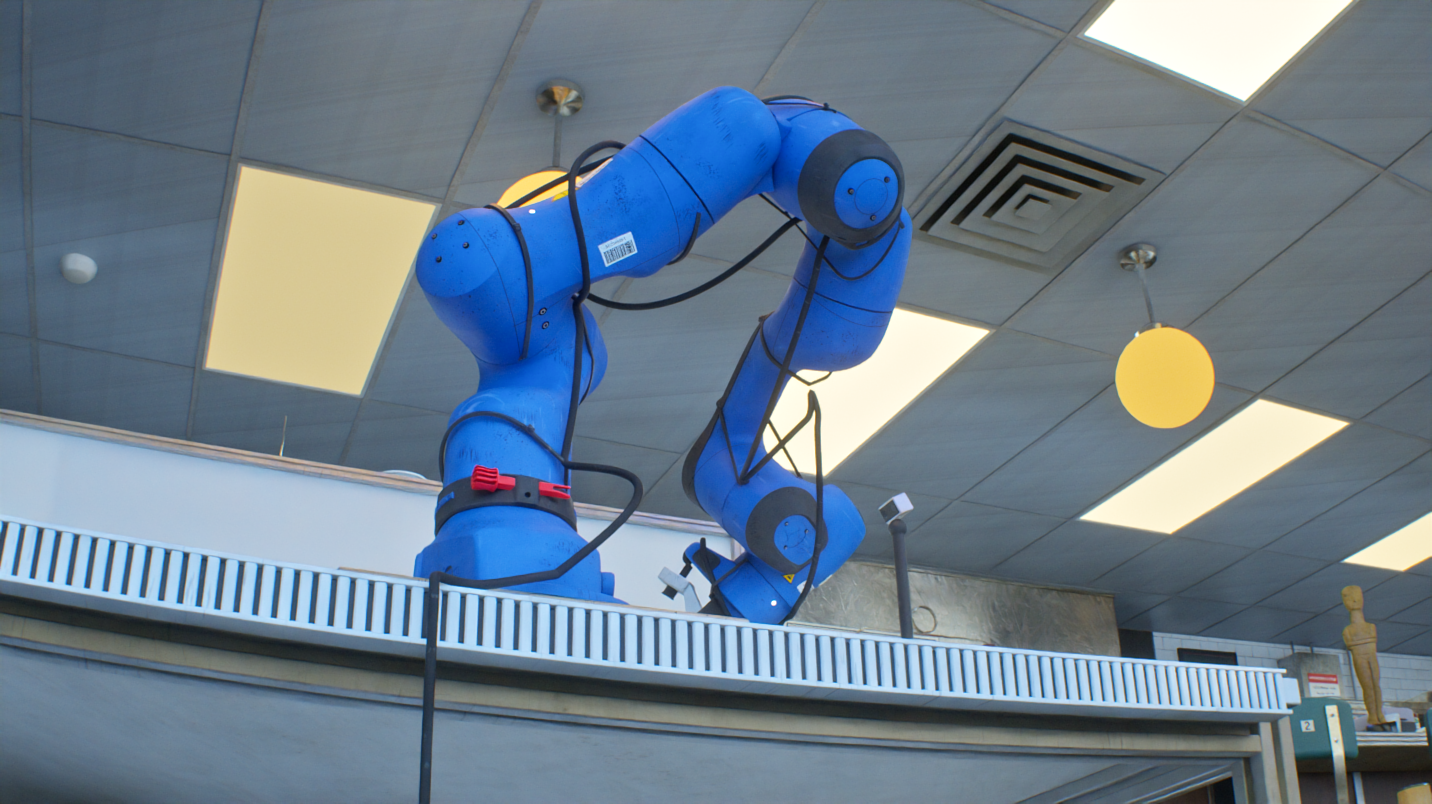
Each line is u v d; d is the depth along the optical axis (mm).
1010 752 1062
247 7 3006
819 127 1224
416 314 4263
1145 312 4345
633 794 1357
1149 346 3733
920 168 3662
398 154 3546
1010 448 5228
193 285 4060
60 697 1060
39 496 2048
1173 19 3114
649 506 5630
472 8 3068
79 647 788
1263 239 3964
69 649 787
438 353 4484
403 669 883
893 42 3211
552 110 3367
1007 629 6410
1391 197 3747
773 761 1235
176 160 3504
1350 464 5478
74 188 3577
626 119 3456
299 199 3701
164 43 3089
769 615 1470
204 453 2188
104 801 1485
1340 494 5767
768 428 5029
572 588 954
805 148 1215
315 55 3178
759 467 1402
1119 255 4028
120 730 1154
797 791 1363
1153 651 7329
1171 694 1070
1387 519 6076
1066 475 5469
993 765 1294
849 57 3259
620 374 4642
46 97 3220
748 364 1444
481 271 1110
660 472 5340
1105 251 4027
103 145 3419
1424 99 3332
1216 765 1186
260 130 3420
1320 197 3762
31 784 1424
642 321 4342
